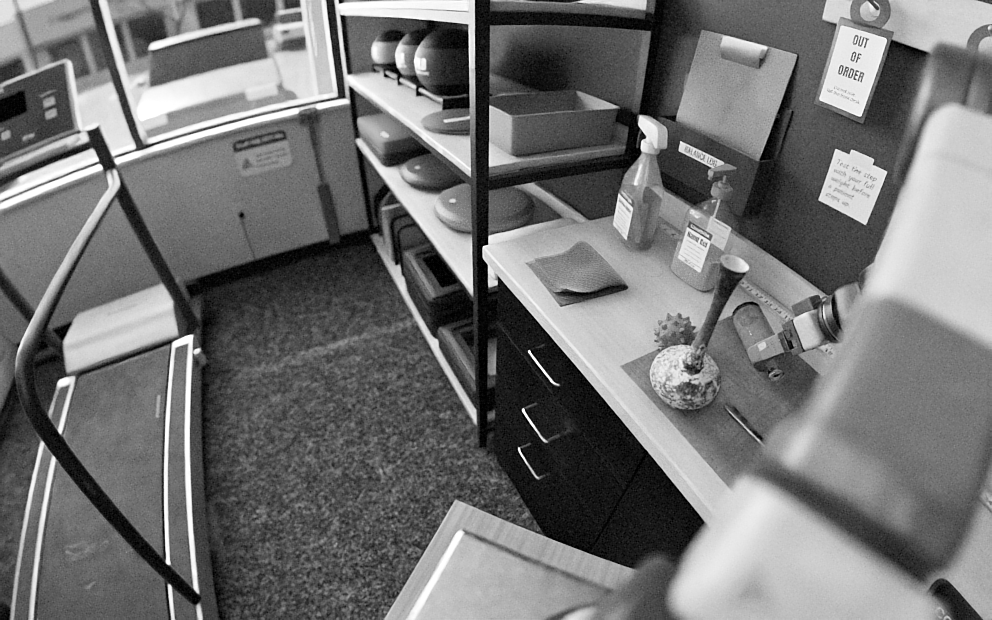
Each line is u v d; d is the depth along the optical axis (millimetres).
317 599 1132
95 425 1339
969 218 124
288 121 1933
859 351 131
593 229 957
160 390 1491
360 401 1711
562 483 971
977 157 129
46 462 1179
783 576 108
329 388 1757
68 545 981
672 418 575
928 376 113
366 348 1933
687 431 558
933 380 112
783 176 703
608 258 870
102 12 1233
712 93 756
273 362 1858
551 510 1096
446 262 1253
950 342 113
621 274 829
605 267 799
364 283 2293
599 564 533
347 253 2515
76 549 978
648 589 139
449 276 2049
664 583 143
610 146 1021
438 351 1757
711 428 561
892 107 473
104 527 1051
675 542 612
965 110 139
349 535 1297
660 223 991
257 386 1751
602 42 994
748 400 595
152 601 915
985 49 311
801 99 610
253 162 1974
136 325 1642
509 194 1401
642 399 603
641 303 764
